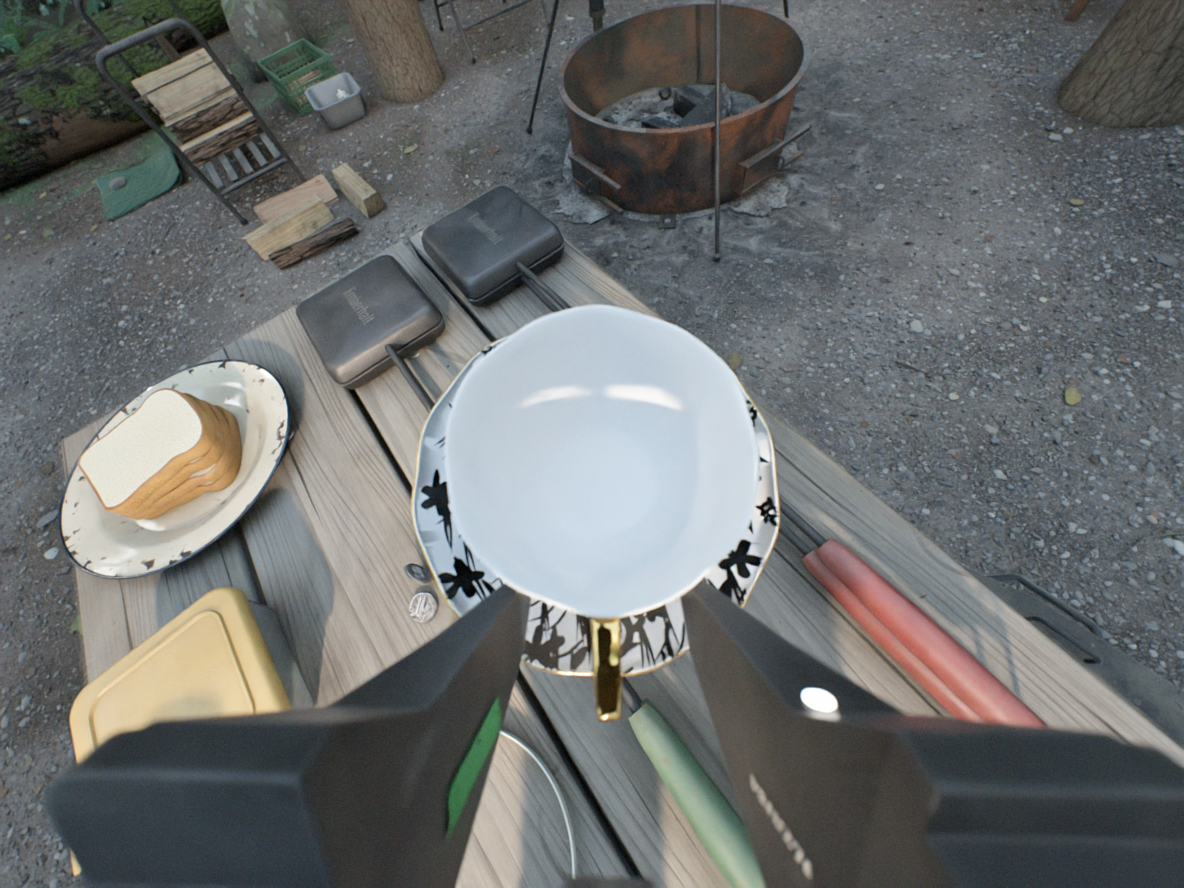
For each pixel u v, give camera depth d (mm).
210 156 1965
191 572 415
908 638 268
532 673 335
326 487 436
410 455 439
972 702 252
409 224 1827
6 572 1334
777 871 70
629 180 1550
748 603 336
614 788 297
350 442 456
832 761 54
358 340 458
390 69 2165
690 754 285
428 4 2852
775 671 72
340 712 57
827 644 317
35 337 1844
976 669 252
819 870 59
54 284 2008
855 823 51
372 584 385
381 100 2346
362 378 471
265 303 1732
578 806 295
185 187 2222
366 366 463
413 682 72
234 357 538
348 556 400
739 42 1731
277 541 417
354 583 387
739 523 100
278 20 2470
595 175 1566
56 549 1348
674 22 1757
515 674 105
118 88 1512
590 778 301
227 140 1961
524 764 310
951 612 315
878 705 64
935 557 332
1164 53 1342
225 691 309
